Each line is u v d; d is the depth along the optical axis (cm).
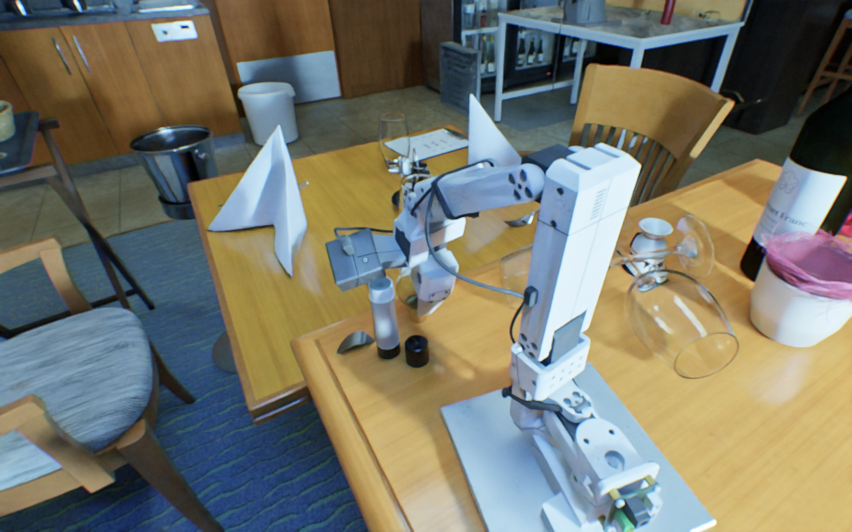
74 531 115.0
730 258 60.8
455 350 48.3
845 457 37.7
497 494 34.9
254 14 355.9
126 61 271.4
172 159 114.4
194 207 99.5
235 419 141.0
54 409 87.4
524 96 415.5
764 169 82.9
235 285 76.6
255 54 370.1
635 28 251.1
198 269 206.1
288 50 381.2
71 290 110.8
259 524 115.4
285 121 321.5
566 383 34.1
